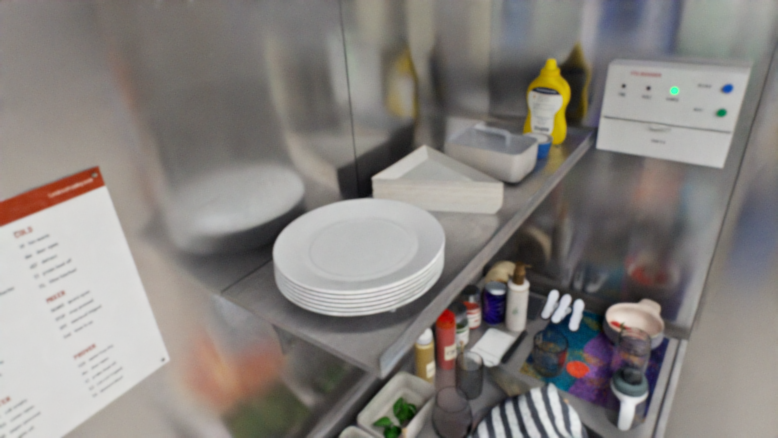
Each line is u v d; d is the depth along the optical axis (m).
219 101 0.676
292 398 0.965
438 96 1.151
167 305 0.684
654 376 1.216
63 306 0.568
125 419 0.672
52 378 0.577
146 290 0.652
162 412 0.719
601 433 1.091
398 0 0.945
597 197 1.314
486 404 1.176
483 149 1.019
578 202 1.351
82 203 0.559
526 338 1.358
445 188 0.908
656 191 1.221
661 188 1.211
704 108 1.036
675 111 1.069
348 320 0.682
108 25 0.540
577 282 1.459
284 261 0.731
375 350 0.629
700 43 1.043
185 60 0.622
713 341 1.297
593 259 1.397
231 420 0.840
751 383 1.286
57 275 0.555
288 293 0.701
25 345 0.544
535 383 1.222
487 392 1.207
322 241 0.792
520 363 1.281
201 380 0.765
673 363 1.246
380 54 0.939
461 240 0.843
